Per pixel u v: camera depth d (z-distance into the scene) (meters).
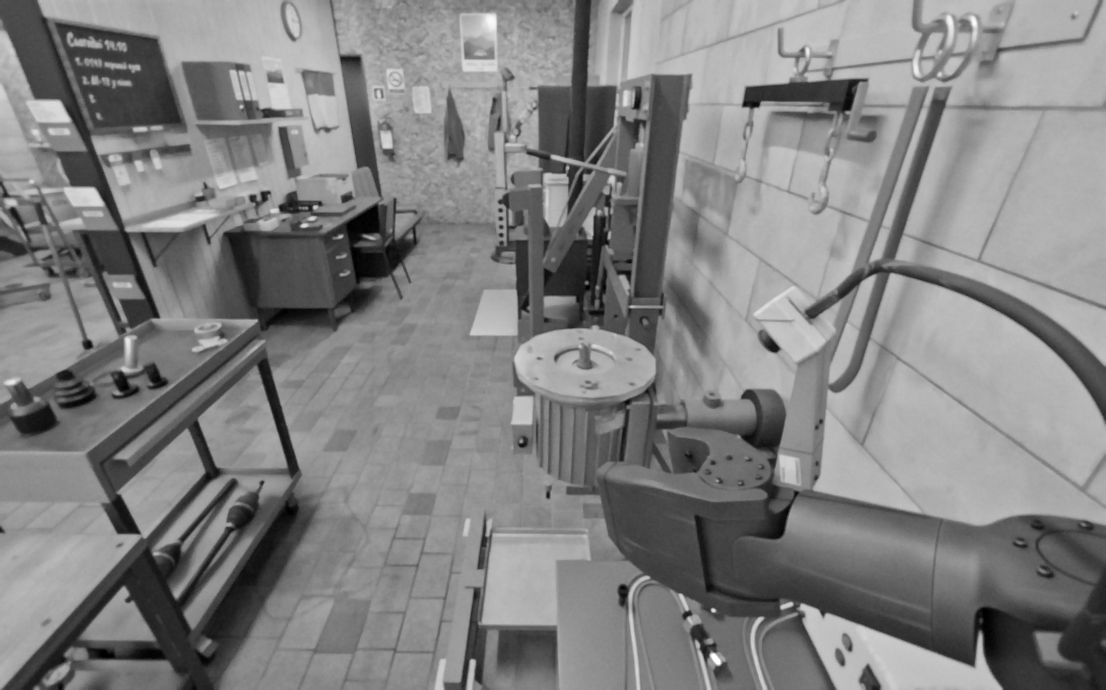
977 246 0.692
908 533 0.236
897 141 0.735
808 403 0.270
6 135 6.021
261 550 1.806
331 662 1.446
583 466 1.143
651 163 1.476
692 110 2.014
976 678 0.506
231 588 1.667
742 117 1.509
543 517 1.953
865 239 0.801
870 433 0.912
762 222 1.368
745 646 0.647
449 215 6.630
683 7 2.153
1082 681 0.178
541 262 2.262
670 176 1.492
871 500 0.909
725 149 1.648
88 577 1.010
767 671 0.622
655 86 1.381
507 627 1.355
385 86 5.925
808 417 0.273
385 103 6.005
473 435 2.431
